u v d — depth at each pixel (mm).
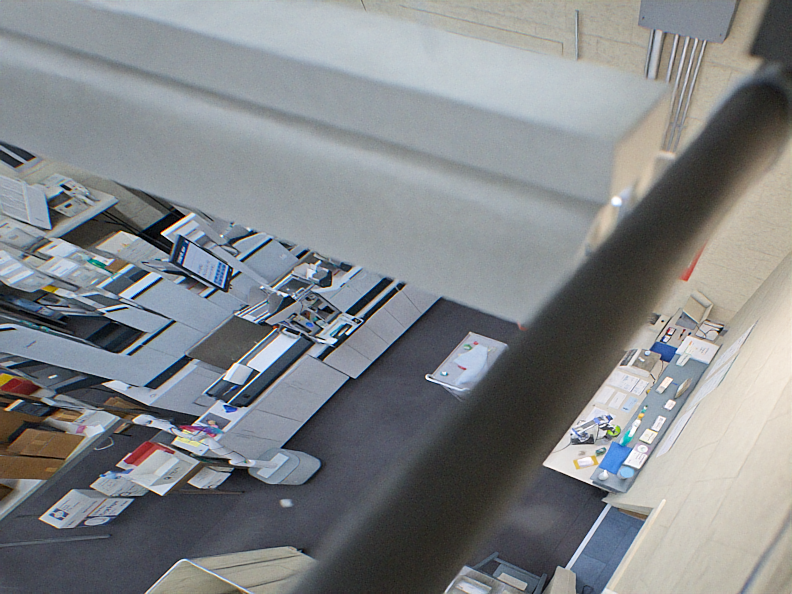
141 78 284
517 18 1470
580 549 2884
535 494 3045
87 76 295
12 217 3217
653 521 909
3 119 349
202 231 2405
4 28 302
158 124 290
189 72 265
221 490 2866
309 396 3091
